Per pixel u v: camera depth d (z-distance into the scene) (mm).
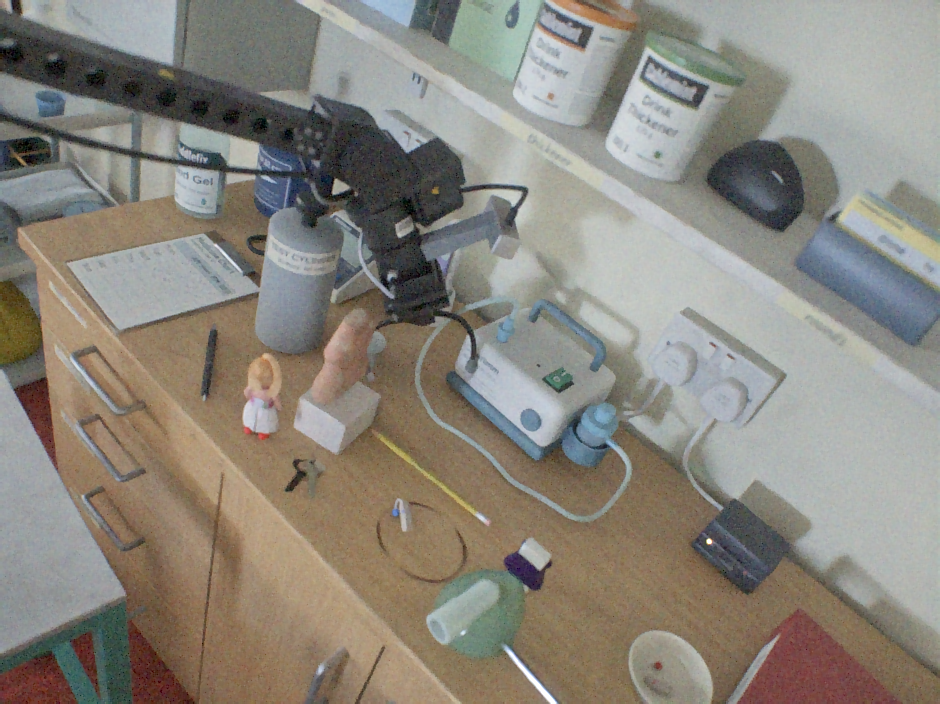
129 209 1022
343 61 1112
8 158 1683
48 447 1665
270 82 1121
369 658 741
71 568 724
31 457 804
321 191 669
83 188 1660
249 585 873
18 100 1326
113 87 498
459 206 756
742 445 912
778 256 629
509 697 650
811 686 699
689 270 873
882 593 857
